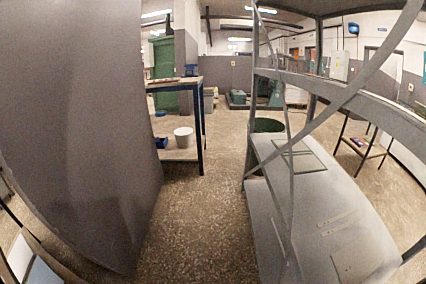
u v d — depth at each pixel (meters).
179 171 1.406
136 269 0.548
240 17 4.278
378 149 1.041
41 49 0.148
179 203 1.061
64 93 0.290
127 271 0.466
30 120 0.164
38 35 0.115
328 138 1.934
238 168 1.440
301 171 0.567
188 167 1.463
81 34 0.292
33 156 0.174
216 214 0.976
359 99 0.139
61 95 0.278
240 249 0.724
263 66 4.081
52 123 0.251
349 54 2.456
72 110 0.337
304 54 4.717
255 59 0.705
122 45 0.581
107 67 0.503
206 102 2.761
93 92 0.439
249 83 4.351
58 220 0.216
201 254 0.700
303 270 0.221
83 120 0.397
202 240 0.789
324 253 0.244
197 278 0.556
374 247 0.169
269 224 0.742
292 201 0.336
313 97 0.795
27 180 0.140
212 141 1.929
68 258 0.408
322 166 0.580
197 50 3.875
